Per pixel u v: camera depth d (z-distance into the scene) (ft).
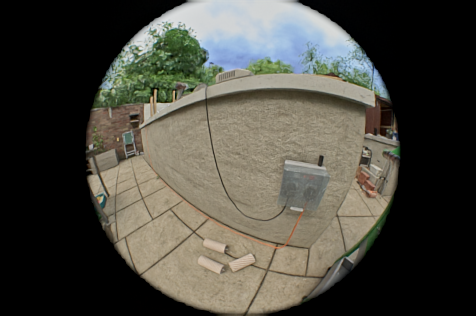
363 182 2.723
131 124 6.611
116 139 5.062
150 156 4.851
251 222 1.898
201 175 2.216
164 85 9.094
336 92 0.676
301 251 1.357
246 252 1.576
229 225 2.316
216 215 2.429
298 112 1.068
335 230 1.519
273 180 1.452
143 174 4.271
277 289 0.654
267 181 1.498
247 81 1.141
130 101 5.674
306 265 0.983
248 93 1.291
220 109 1.555
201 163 2.100
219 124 1.634
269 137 1.328
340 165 0.924
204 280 0.825
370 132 4.079
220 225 2.301
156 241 1.301
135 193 2.635
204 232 2.026
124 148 5.970
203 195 2.420
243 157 1.585
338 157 0.924
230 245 1.751
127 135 6.255
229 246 1.721
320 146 1.030
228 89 1.290
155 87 8.940
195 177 2.364
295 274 0.870
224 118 1.567
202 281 0.793
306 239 1.379
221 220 2.404
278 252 1.488
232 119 1.502
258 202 1.670
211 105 1.618
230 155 1.683
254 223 1.871
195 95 1.604
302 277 0.750
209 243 1.580
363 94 0.465
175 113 2.225
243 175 1.664
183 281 0.670
